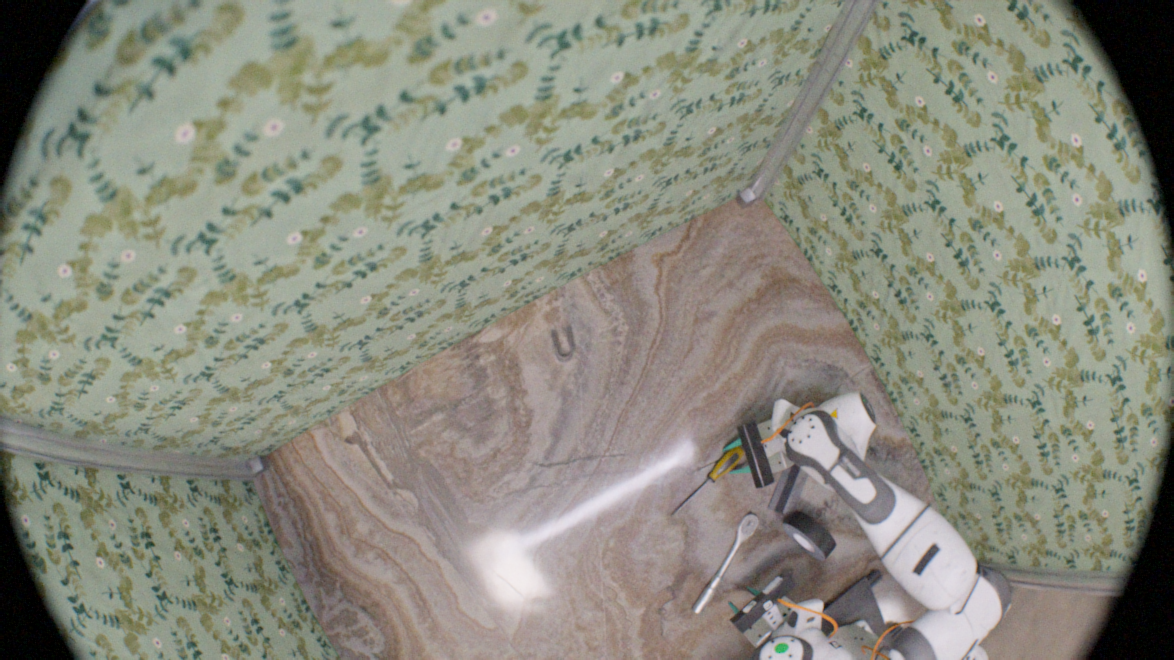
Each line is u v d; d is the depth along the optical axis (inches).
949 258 25.70
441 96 16.21
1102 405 13.97
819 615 22.42
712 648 34.00
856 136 28.79
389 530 36.95
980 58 14.54
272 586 31.00
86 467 15.66
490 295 36.46
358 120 14.83
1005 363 23.34
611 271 43.28
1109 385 13.14
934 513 18.23
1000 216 19.38
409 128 16.85
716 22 19.06
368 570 35.83
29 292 7.20
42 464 11.08
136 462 20.63
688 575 36.05
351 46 11.63
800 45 23.72
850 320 41.48
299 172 15.15
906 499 19.45
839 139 30.72
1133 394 10.83
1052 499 19.79
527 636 34.55
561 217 31.18
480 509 37.66
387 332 32.08
